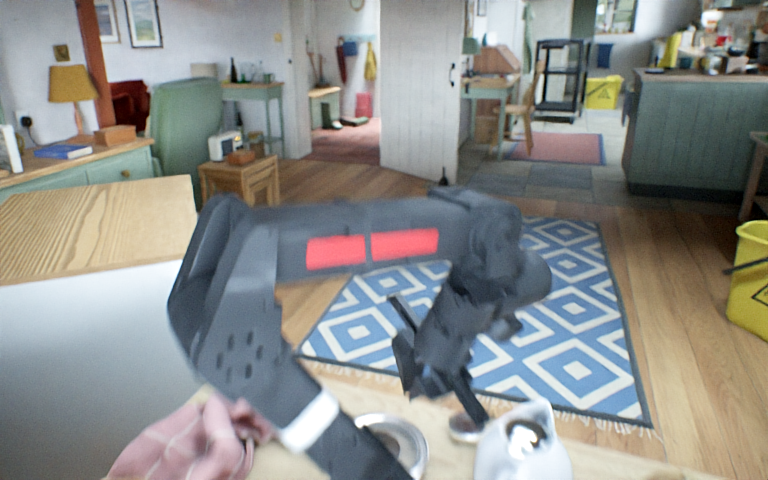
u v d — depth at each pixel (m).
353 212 0.391
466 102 5.949
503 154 5.351
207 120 3.409
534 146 5.621
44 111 2.550
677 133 3.693
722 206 3.706
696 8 8.546
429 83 4.275
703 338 2.202
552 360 2.082
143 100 5.433
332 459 0.433
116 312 1.283
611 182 4.326
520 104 8.436
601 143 5.658
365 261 0.390
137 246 1.333
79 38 2.688
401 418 0.742
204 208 0.382
